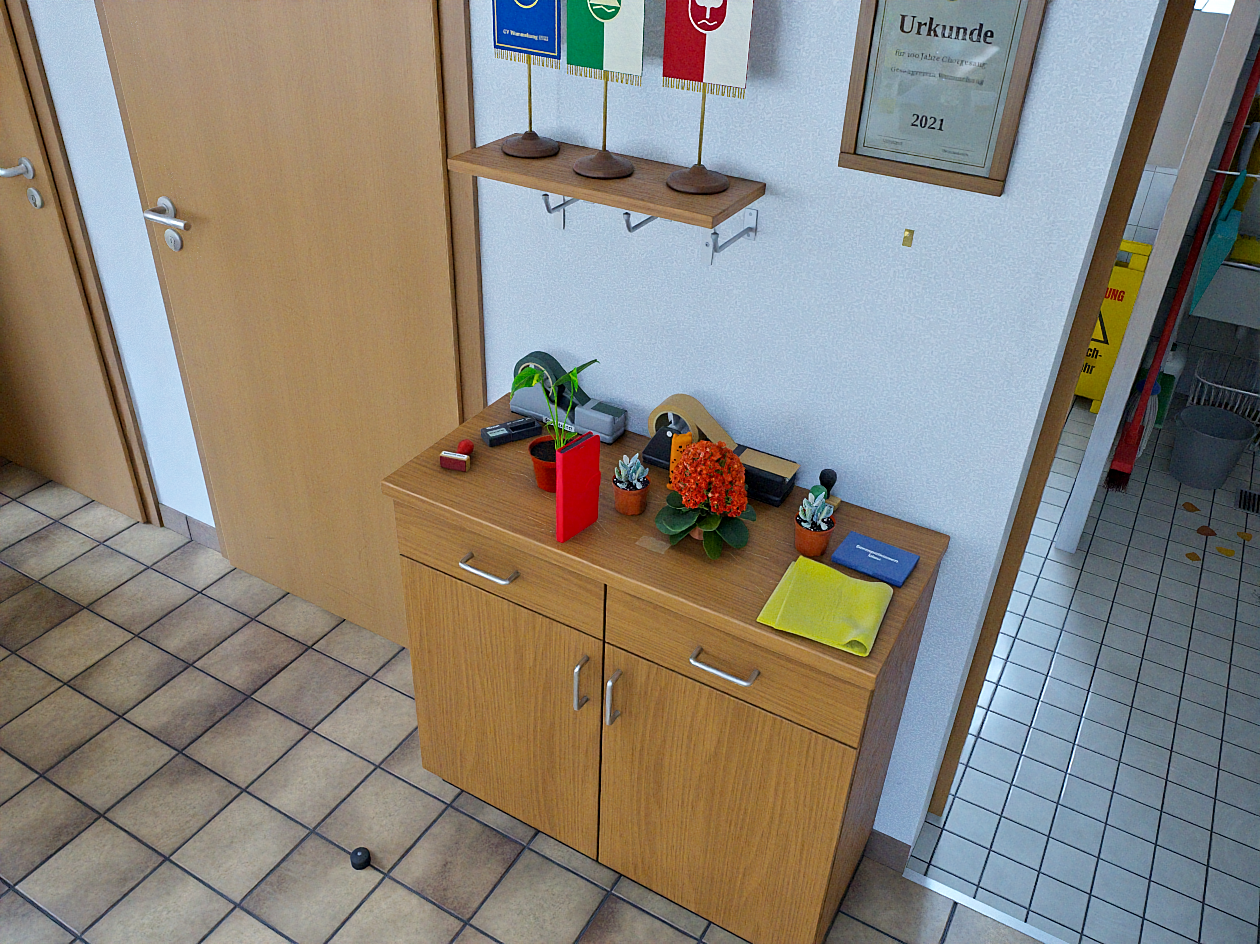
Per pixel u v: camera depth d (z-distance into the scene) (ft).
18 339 9.515
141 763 7.540
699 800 5.767
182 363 8.442
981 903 6.792
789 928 5.893
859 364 5.376
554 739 6.204
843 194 4.994
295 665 8.435
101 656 8.449
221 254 7.442
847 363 5.408
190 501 9.513
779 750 5.247
